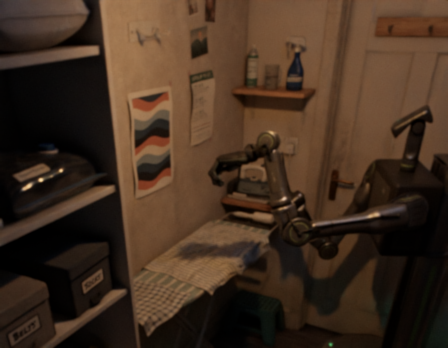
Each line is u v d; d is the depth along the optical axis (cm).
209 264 213.3
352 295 296.2
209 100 228.9
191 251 224.5
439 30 207.6
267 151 164.5
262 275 313.8
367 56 228.4
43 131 137.8
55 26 104.1
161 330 255.9
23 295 117.9
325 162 259.9
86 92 123.1
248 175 282.5
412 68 220.8
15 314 116.0
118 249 146.5
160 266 212.7
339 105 244.9
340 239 239.3
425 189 177.8
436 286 207.5
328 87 234.7
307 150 257.0
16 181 111.7
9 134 141.5
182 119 215.5
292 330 321.2
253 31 240.8
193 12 199.1
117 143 127.4
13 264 137.4
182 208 237.9
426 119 175.3
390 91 230.2
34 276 136.9
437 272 203.4
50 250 138.6
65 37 109.4
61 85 126.1
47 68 125.7
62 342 186.8
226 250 224.5
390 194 184.2
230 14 224.0
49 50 106.0
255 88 244.2
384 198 191.1
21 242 143.7
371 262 278.7
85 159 128.3
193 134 225.9
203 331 231.1
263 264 309.0
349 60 232.3
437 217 191.7
